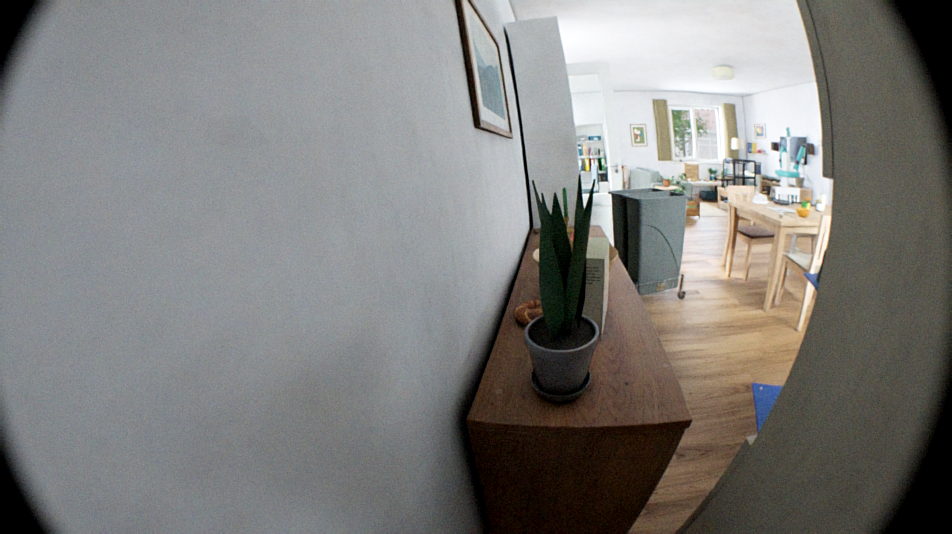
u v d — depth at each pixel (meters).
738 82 3.839
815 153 2.823
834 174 0.132
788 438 0.173
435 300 0.445
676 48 2.905
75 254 0.056
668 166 6.268
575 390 0.483
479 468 0.534
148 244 0.097
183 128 0.110
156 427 0.085
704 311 1.875
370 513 0.241
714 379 1.245
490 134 0.867
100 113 0.058
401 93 0.356
